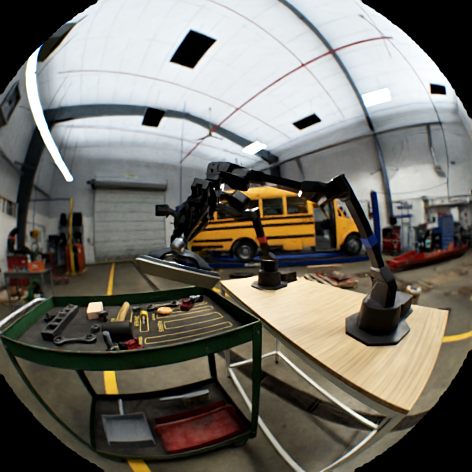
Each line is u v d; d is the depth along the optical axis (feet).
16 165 7.234
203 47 8.514
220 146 34.444
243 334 1.327
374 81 10.595
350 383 0.598
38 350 0.495
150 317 1.805
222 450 1.256
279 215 18.532
